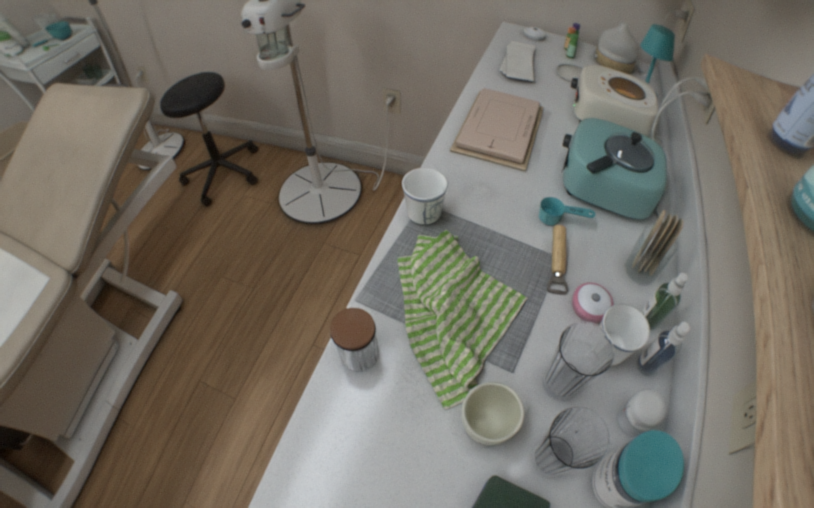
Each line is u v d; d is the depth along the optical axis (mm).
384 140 2059
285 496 570
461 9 1388
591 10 1203
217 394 1565
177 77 2128
